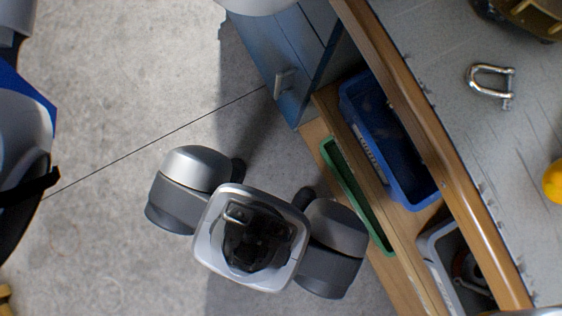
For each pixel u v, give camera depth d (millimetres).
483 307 693
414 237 724
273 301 1156
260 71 1180
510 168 332
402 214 733
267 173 1238
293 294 1162
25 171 140
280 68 891
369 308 1158
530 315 134
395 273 1081
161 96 1279
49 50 1302
